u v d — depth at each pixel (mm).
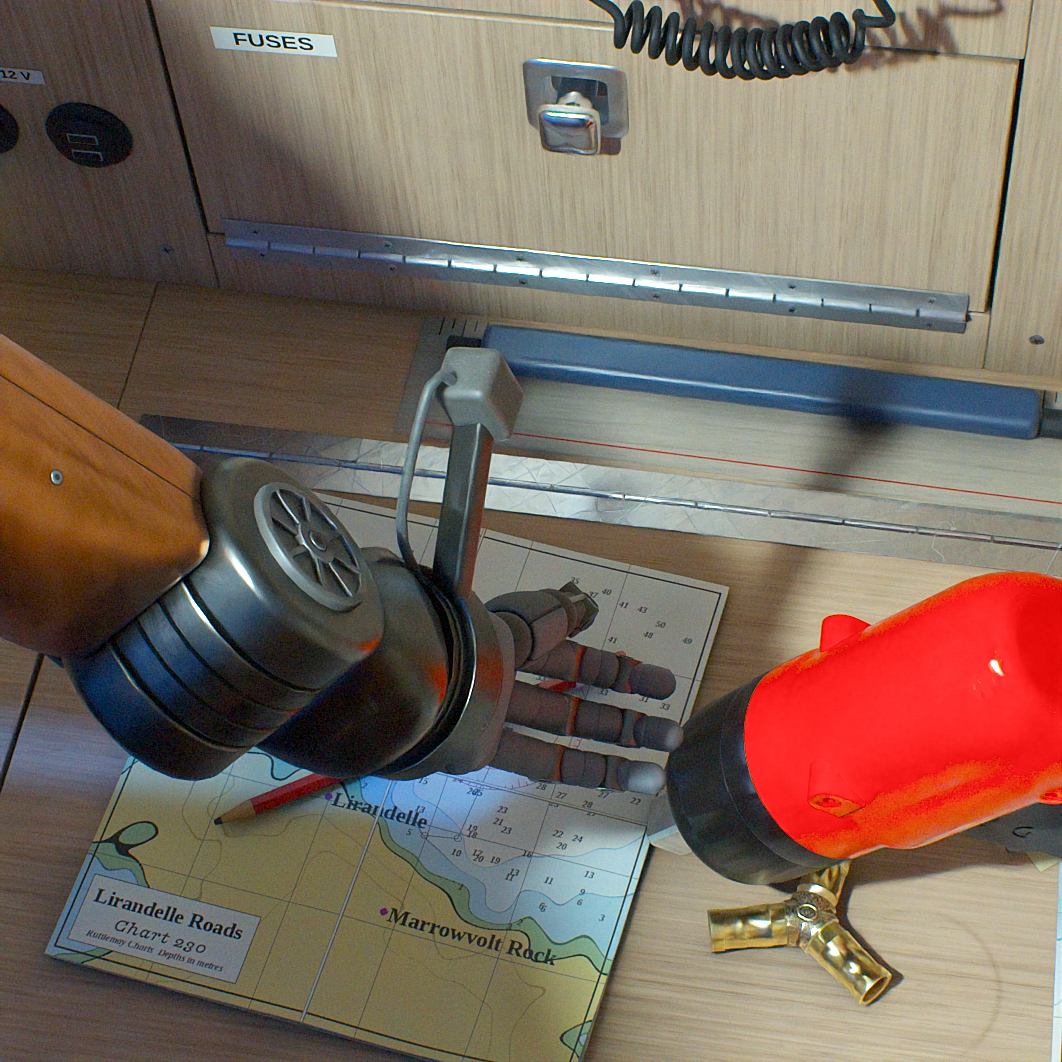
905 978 987
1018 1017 976
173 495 701
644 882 1015
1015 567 1079
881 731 872
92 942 1010
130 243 1169
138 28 1049
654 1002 988
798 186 1055
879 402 1108
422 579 799
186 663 711
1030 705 835
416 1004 988
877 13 968
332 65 1045
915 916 1000
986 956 990
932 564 1084
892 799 888
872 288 1098
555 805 1027
